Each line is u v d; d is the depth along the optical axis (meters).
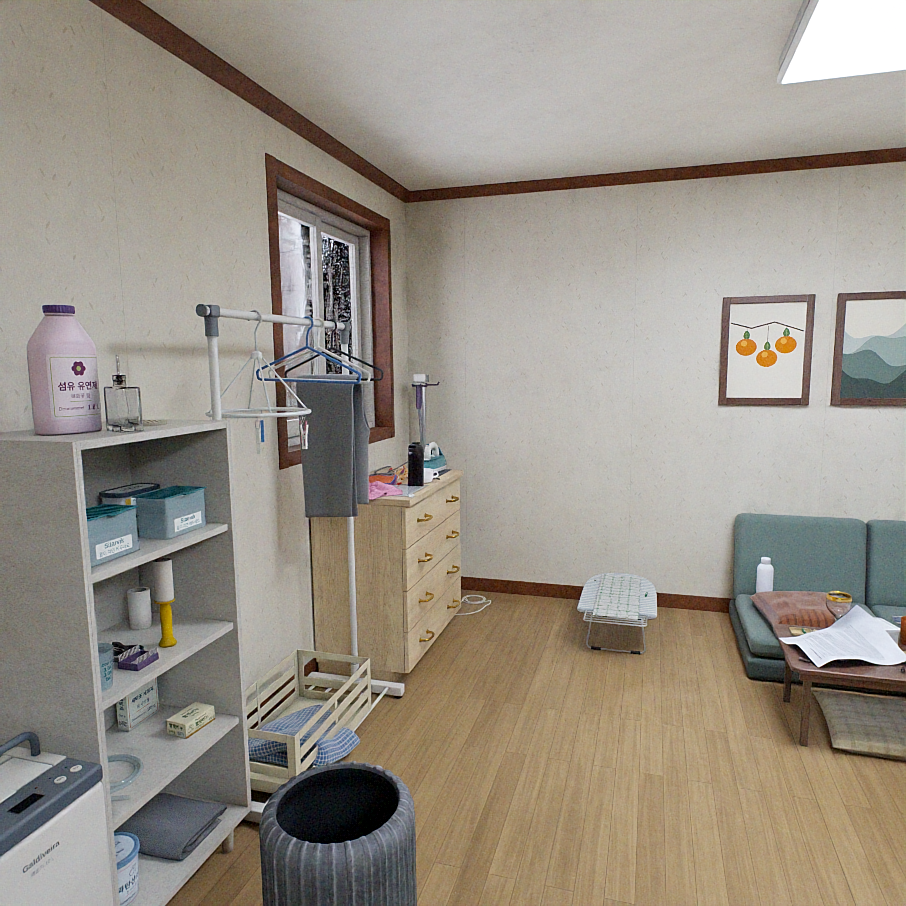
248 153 2.349
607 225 3.520
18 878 1.136
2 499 1.340
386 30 1.946
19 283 1.518
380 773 1.401
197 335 2.115
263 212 2.449
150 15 1.823
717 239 3.381
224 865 1.816
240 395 2.345
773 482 3.457
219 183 2.199
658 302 3.499
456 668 2.978
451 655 3.112
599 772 2.211
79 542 1.298
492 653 3.129
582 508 3.756
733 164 3.273
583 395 3.672
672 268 3.458
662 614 3.590
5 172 1.478
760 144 3.004
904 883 1.729
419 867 1.801
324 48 2.052
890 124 2.766
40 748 1.402
